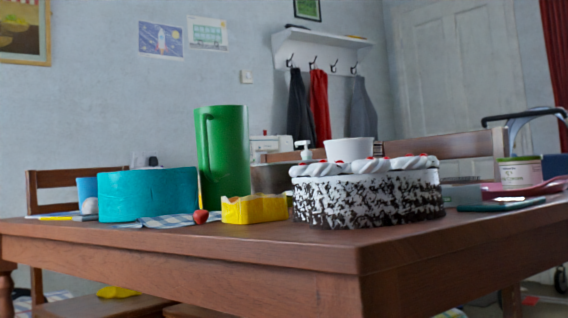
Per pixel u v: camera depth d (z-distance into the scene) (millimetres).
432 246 597
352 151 922
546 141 3509
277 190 1330
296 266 581
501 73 3747
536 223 772
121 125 2829
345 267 529
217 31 3337
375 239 552
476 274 723
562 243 914
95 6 2831
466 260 712
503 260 776
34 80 2571
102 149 2742
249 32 3510
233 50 3400
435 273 662
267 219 841
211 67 3268
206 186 1164
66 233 1068
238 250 657
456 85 4000
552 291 3275
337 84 4006
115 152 2785
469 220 666
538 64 3561
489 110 3809
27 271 2428
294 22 3801
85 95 2725
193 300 796
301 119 3493
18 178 2460
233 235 685
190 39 3195
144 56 2976
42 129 2562
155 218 923
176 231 794
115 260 991
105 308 1661
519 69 3638
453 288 683
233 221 851
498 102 3768
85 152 2682
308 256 568
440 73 4107
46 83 2606
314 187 693
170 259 848
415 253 575
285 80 3660
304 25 3864
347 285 550
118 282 979
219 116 1163
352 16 4242
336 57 4014
